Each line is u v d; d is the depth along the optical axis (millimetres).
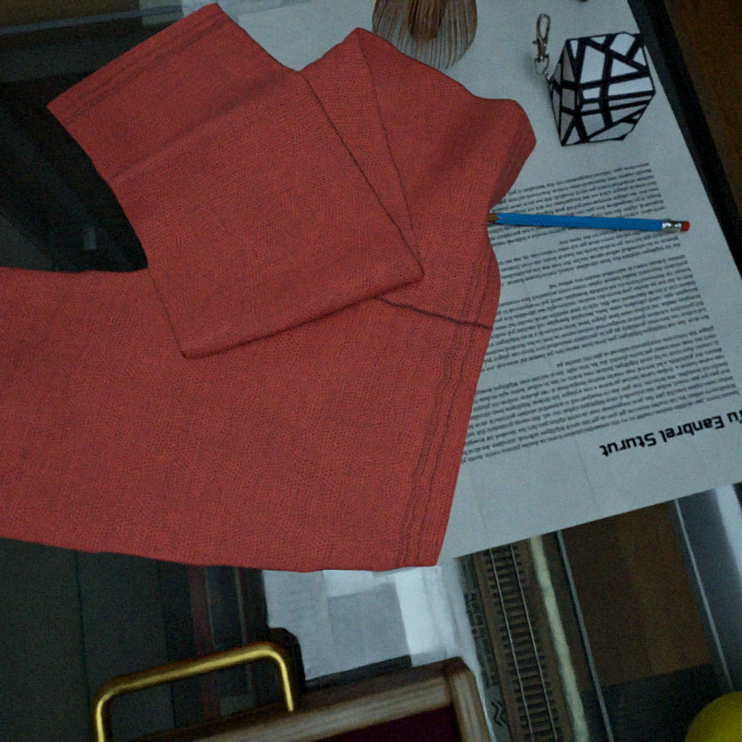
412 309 344
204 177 347
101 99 369
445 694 271
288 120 358
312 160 359
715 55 1533
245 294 336
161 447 323
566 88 353
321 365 333
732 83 1516
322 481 322
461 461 328
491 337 345
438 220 343
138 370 332
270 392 331
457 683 272
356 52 368
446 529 320
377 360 336
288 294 332
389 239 340
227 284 340
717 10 1565
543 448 331
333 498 320
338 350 335
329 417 329
